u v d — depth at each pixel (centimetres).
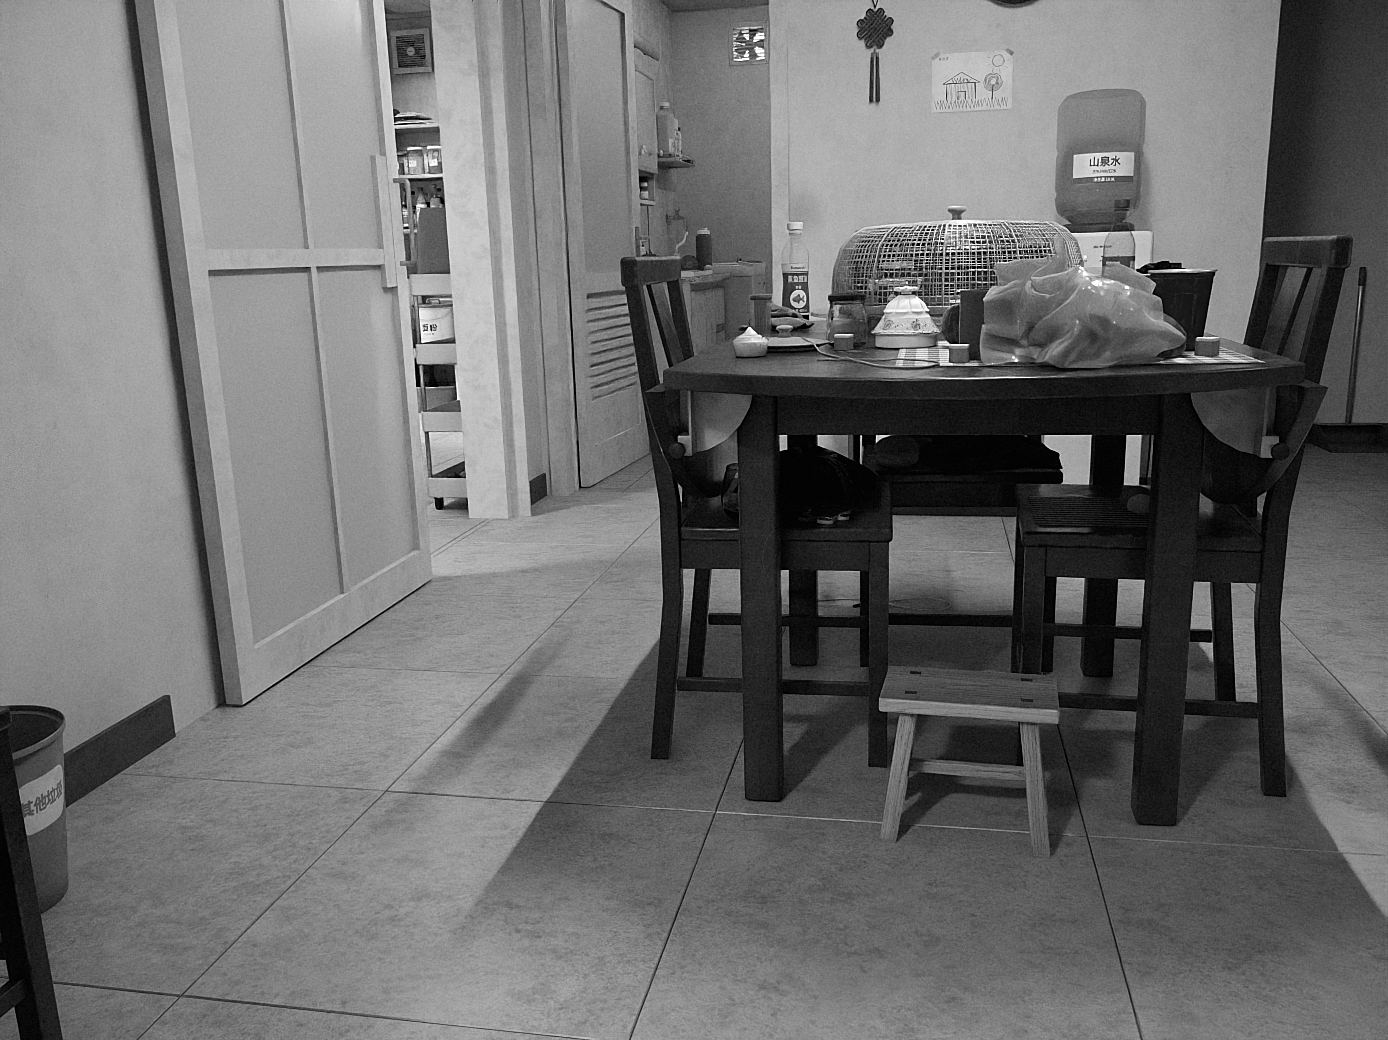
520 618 308.1
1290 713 231.5
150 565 230.2
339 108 291.1
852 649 276.3
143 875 183.0
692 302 543.4
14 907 134.3
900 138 410.4
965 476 249.8
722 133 691.6
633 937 162.3
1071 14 390.8
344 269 294.9
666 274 223.9
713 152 695.1
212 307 240.8
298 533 275.4
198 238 233.0
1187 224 398.9
